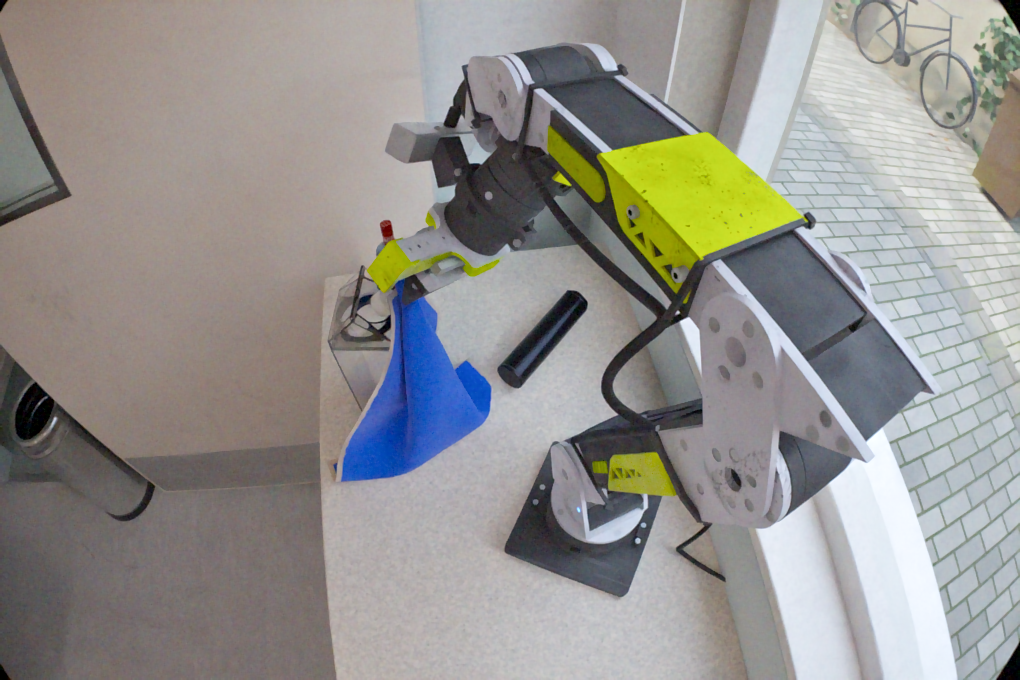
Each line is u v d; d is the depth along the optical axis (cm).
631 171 22.1
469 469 60.8
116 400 97.4
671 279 21.1
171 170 59.1
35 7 32.5
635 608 51.0
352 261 80.3
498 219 37.9
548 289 76.6
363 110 59.9
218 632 117.5
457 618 50.6
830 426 15.2
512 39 60.8
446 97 66.5
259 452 125.8
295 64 52.6
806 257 19.6
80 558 123.5
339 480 57.7
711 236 19.6
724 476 21.9
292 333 91.3
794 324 17.4
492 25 58.7
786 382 16.9
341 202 70.8
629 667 47.0
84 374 87.9
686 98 52.7
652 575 53.1
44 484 137.0
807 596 40.6
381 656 47.7
